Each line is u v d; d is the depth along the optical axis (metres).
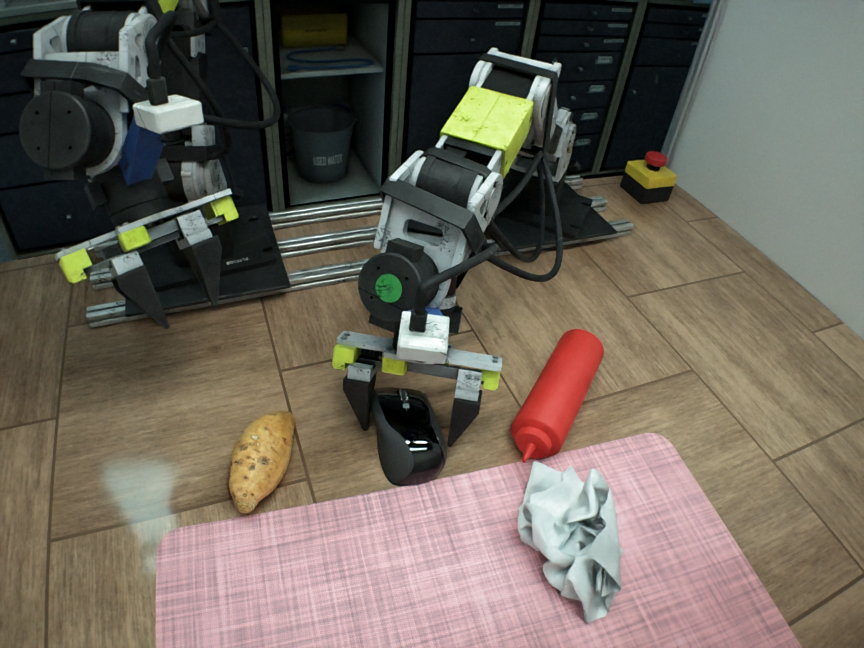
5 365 0.614
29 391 0.591
